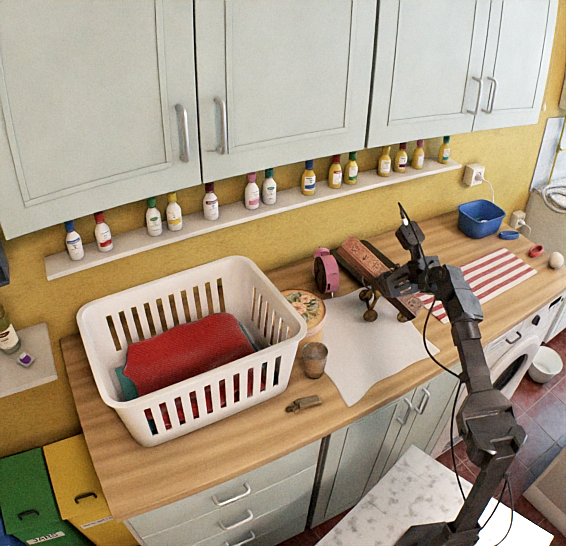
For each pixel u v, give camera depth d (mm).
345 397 1149
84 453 1418
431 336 1323
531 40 1118
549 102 1889
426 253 1660
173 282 1175
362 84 935
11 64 570
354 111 966
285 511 1341
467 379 716
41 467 1347
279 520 1369
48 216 751
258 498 1176
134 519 938
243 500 1138
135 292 1129
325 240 1623
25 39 560
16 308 1145
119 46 651
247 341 1217
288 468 1147
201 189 1260
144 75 703
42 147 678
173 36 687
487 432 638
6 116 611
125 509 875
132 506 883
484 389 697
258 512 1241
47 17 559
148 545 1053
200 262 1401
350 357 1259
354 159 1400
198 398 973
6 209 698
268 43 779
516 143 1916
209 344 1226
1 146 635
